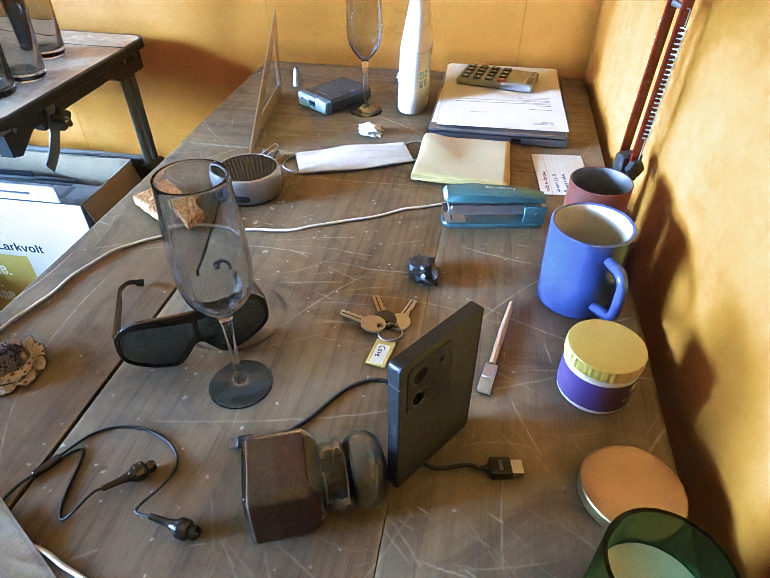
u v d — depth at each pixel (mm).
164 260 672
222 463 459
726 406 448
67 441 476
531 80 1035
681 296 556
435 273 624
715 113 526
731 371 446
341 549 405
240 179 748
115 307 607
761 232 424
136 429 485
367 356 550
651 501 421
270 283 638
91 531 417
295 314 598
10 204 1192
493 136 909
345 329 580
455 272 654
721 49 530
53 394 516
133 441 476
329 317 594
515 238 707
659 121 677
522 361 545
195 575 392
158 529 417
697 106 569
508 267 661
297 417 494
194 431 483
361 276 648
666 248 609
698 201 541
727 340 457
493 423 489
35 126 976
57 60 1099
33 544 404
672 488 429
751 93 463
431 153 853
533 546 407
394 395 372
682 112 607
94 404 506
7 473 454
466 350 414
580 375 479
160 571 394
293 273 652
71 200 1274
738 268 452
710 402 475
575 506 431
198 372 535
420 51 933
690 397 513
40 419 495
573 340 488
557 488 442
